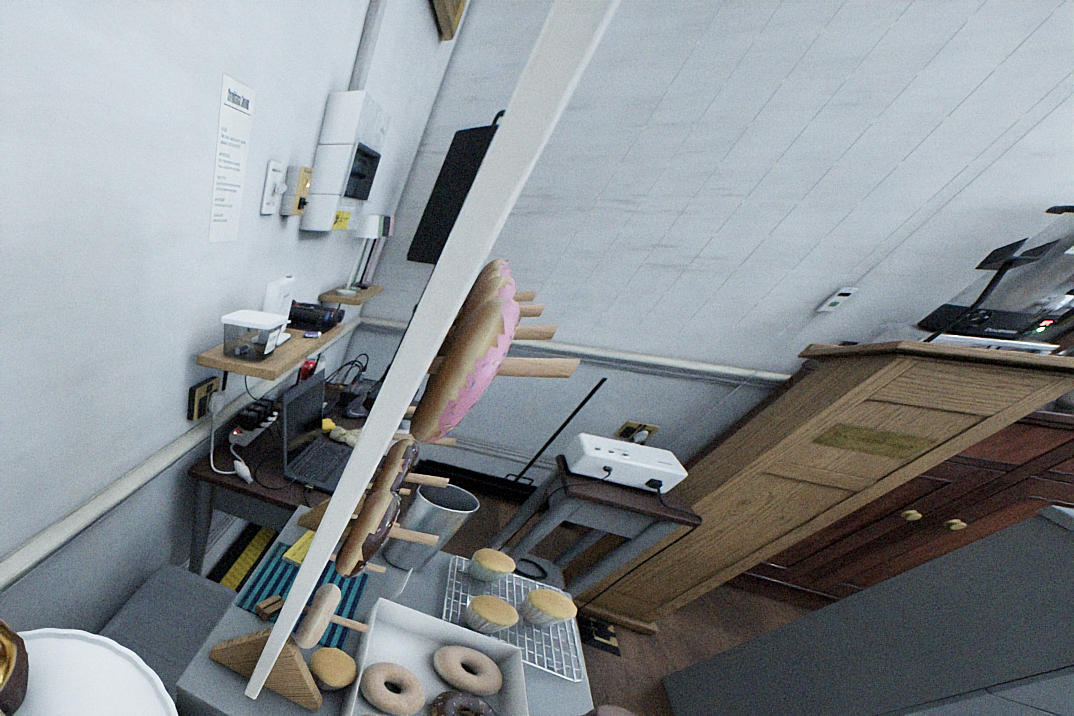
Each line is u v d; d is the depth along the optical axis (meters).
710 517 1.367
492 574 0.655
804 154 1.406
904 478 1.102
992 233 1.325
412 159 1.867
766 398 1.754
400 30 1.115
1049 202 1.253
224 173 0.724
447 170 1.653
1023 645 0.812
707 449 1.931
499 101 1.669
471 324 0.207
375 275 2.240
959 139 1.264
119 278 0.618
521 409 2.271
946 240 1.371
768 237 1.541
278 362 0.851
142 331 0.722
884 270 1.461
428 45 1.368
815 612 1.164
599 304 1.873
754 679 1.228
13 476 0.609
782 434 1.183
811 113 1.357
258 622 0.616
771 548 1.331
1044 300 1.208
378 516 0.301
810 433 1.138
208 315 0.896
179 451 1.013
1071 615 0.778
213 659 0.562
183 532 1.391
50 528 0.734
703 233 1.610
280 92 0.764
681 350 1.829
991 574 0.894
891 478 1.113
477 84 1.671
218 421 1.160
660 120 1.508
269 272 1.071
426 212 1.773
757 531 1.327
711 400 1.876
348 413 1.383
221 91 0.631
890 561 1.589
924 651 0.932
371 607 0.647
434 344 0.179
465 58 1.647
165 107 0.553
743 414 1.851
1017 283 1.230
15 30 0.372
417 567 0.707
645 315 1.821
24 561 0.682
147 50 0.493
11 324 0.497
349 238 1.558
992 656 0.841
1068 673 0.753
